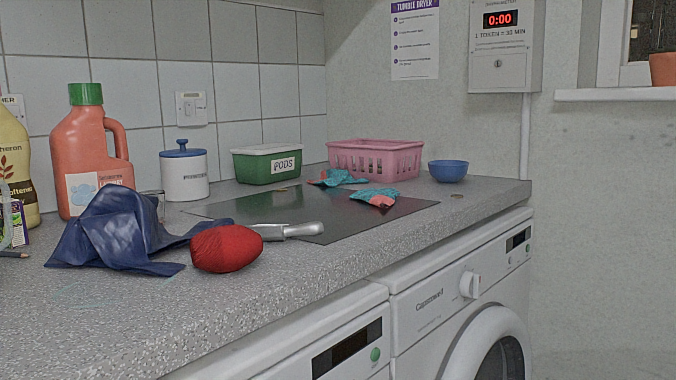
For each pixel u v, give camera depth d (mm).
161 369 472
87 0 1010
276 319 583
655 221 1048
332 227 824
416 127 1389
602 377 1169
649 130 1029
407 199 1019
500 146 1241
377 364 722
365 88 1482
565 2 1094
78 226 686
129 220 658
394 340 759
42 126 970
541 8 1099
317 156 1583
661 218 1040
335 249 713
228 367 523
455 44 1276
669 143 1010
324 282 643
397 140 1344
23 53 933
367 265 713
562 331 1213
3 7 902
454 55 1282
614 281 1119
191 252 644
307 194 1098
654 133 1024
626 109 1050
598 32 1192
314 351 611
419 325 806
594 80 1208
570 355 1210
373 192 990
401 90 1402
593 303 1156
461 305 921
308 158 1553
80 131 901
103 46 1043
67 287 595
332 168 1331
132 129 1112
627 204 1077
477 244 953
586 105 1099
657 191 1037
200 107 1223
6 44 911
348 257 678
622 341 1128
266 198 1068
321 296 641
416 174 1288
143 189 1144
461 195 1039
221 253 609
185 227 855
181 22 1175
